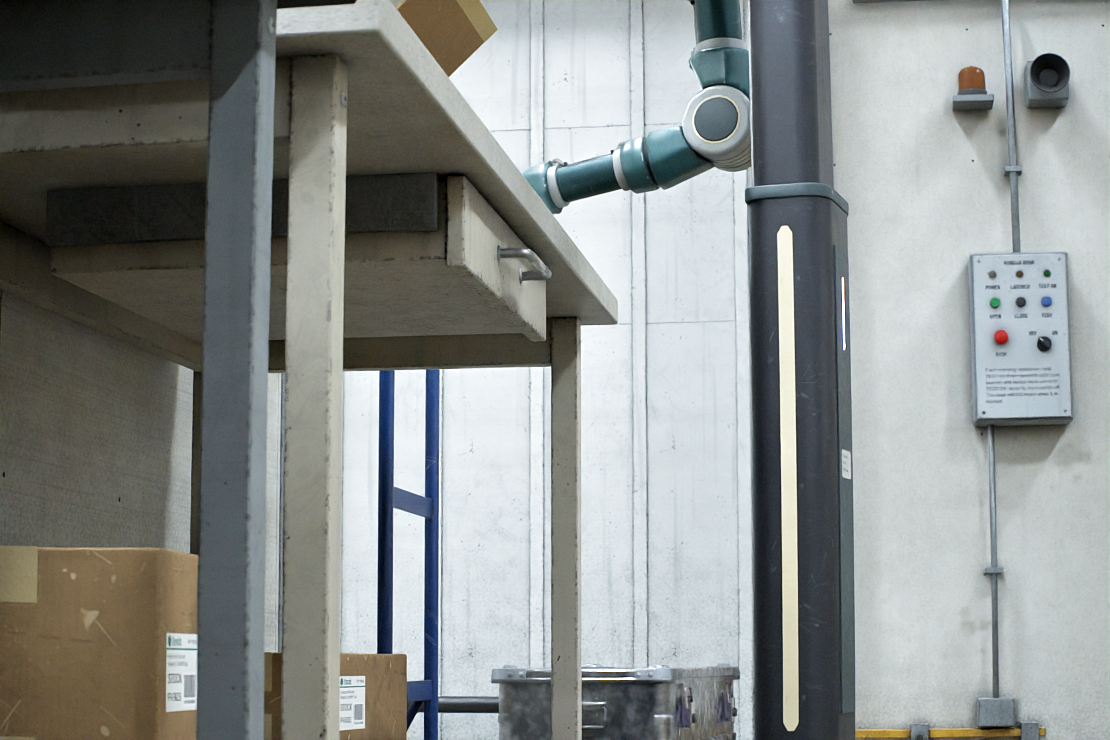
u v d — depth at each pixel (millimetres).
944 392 5787
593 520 5940
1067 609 5646
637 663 5856
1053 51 5862
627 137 6075
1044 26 5877
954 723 5658
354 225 2141
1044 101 5764
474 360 3059
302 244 1690
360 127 1953
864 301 5861
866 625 5737
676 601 5867
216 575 1447
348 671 2651
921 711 5678
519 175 2286
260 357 1482
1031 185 5822
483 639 5947
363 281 2264
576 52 6138
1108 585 5635
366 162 2092
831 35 5981
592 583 5916
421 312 2468
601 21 6137
